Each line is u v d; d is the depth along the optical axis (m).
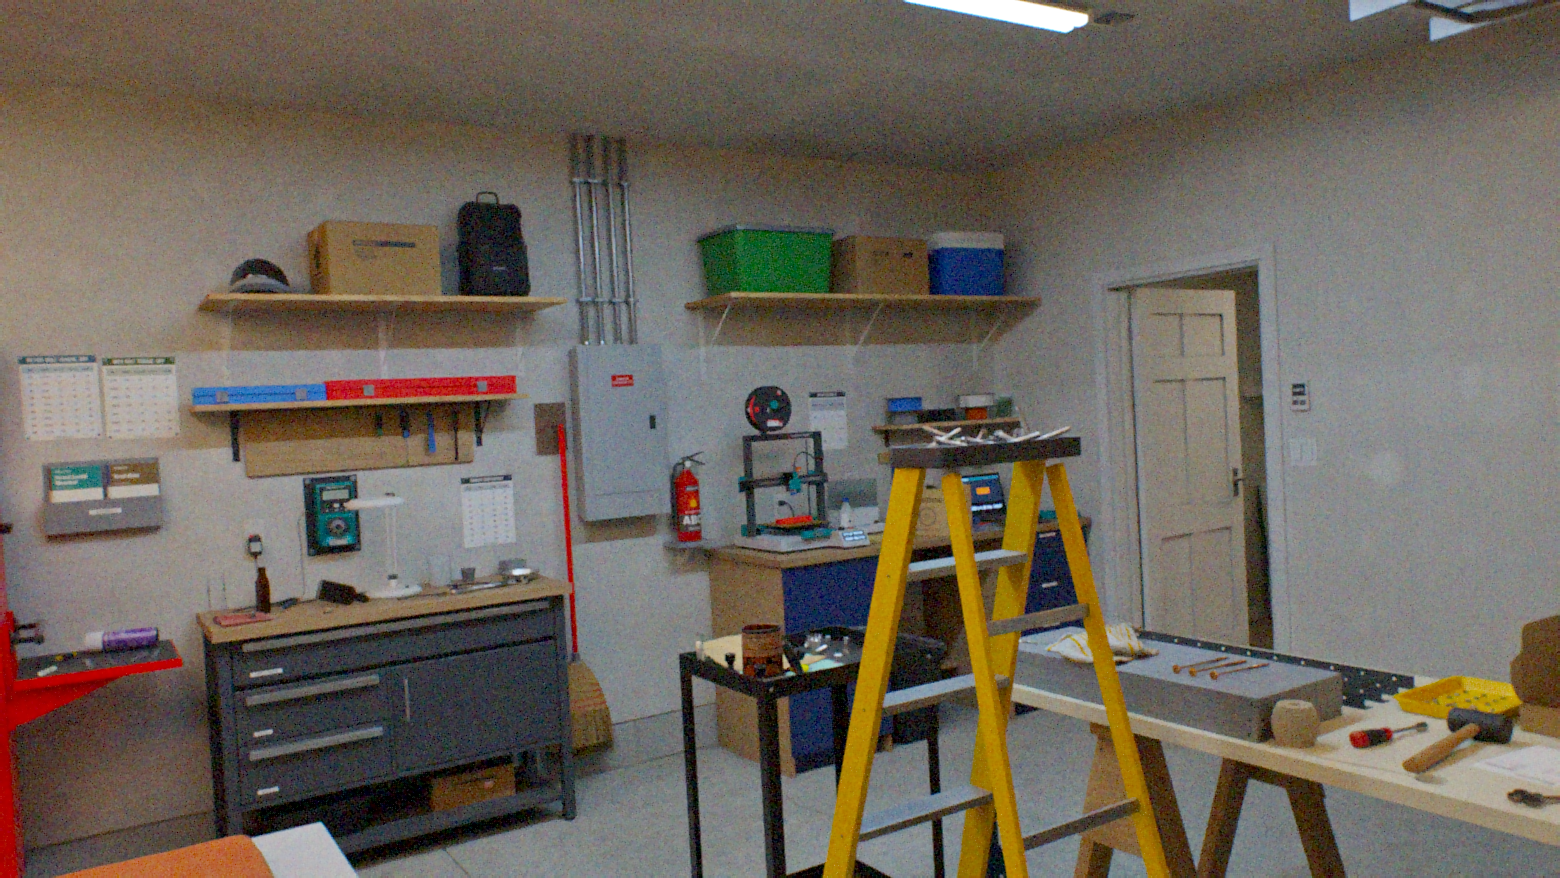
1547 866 3.378
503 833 4.103
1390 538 4.229
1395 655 4.240
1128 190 5.156
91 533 3.758
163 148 3.879
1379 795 2.016
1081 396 5.468
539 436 4.579
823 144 5.078
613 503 4.641
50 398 3.696
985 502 5.716
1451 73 3.949
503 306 4.335
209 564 3.948
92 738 3.757
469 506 4.442
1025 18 3.401
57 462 3.706
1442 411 4.042
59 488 3.688
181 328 3.905
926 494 5.010
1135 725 2.475
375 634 3.817
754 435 4.825
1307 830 2.806
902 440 5.635
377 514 4.256
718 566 4.948
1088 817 2.130
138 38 3.312
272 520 4.058
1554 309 3.723
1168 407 5.498
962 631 5.453
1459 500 4.012
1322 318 4.403
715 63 3.827
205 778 3.938
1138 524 5.418
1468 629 4.013
